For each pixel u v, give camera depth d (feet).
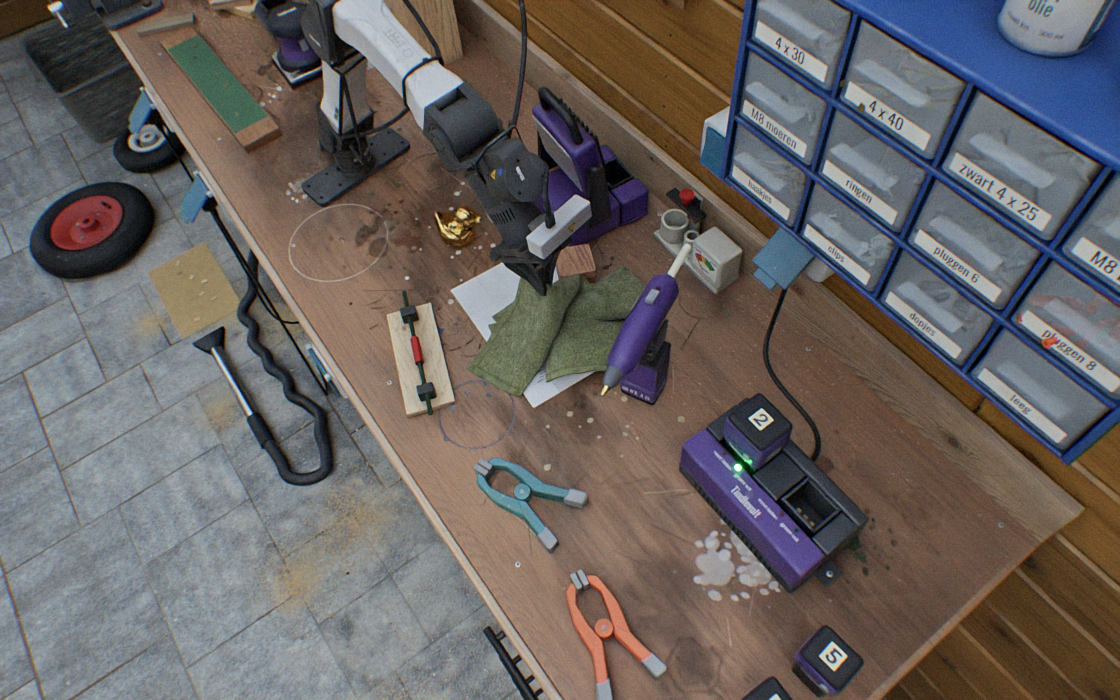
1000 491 3.205
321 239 4.293
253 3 5.482
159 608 6.192
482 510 3.381
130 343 7.647
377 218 4.354
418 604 6.099
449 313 3.967
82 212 8.426
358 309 4.014
